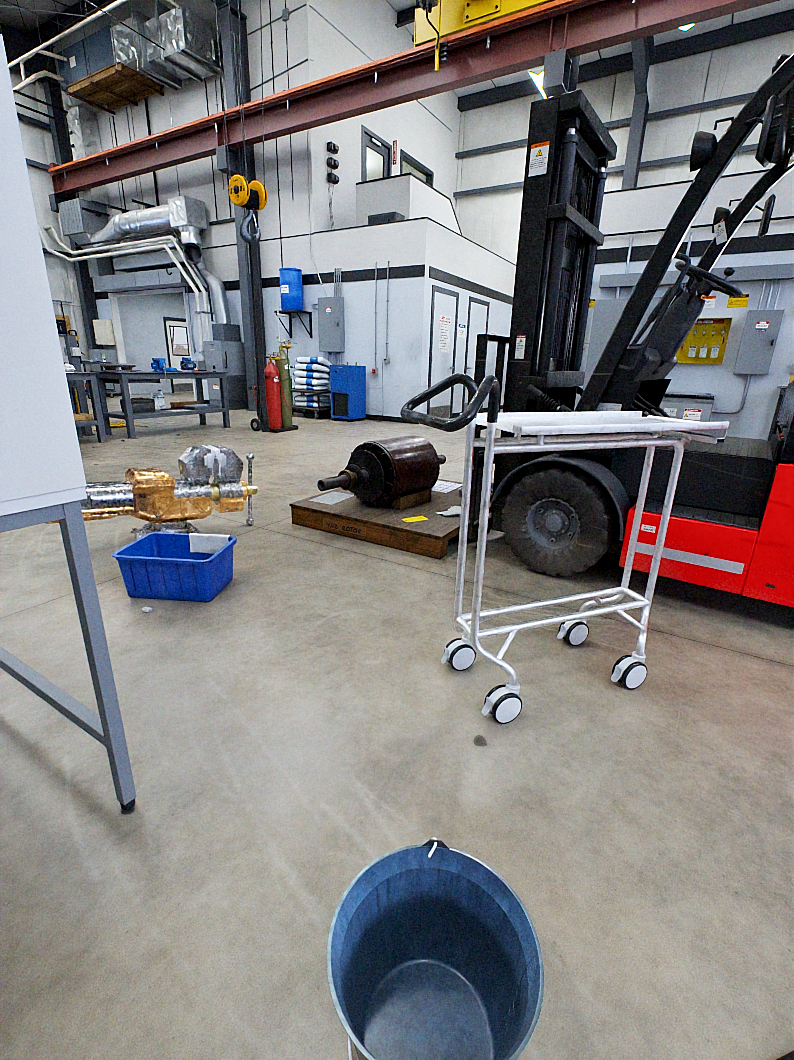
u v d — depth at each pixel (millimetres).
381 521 3004
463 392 10399
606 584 2560
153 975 896
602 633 2087
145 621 2087
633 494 2470
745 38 9631
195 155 9270
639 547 2322
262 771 1344
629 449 2429
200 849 1127
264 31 8578
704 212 6157
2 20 10728
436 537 2786
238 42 8762
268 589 2406
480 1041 815
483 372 2594
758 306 6064
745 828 1214
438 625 2116
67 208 11653
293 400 10451
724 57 9913
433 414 9438
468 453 1451
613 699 1673
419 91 6884
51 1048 798
